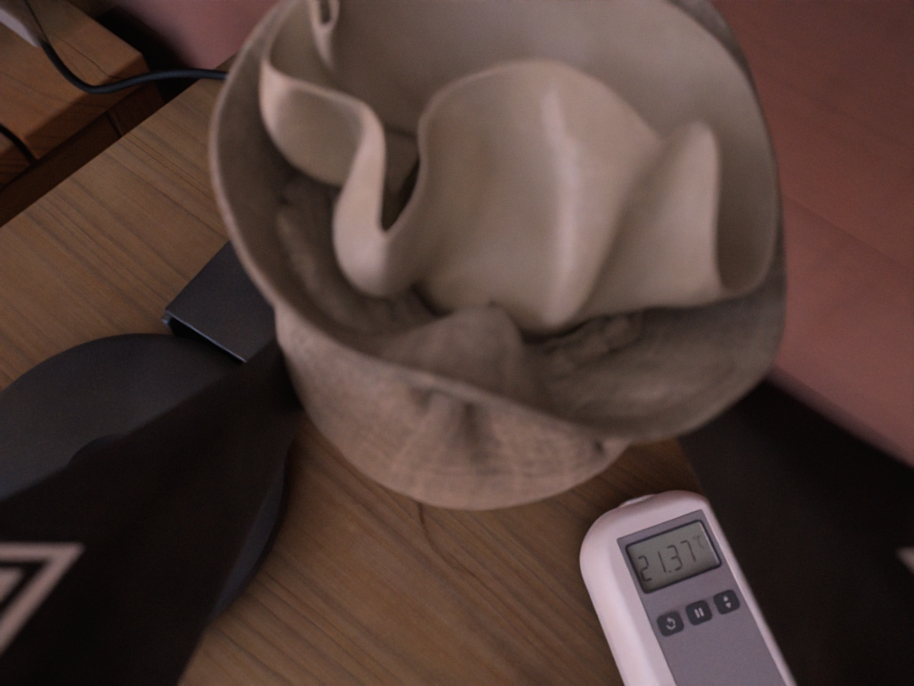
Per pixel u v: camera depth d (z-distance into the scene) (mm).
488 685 303
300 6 106
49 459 311
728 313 120
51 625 68
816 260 304
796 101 251
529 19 123
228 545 110
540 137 104
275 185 114
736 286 109
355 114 107
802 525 88
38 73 490
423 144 95
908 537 78
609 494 343
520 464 132
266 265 97
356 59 113
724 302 122
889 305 297
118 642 77
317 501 333
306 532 327
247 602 312
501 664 307
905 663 67
